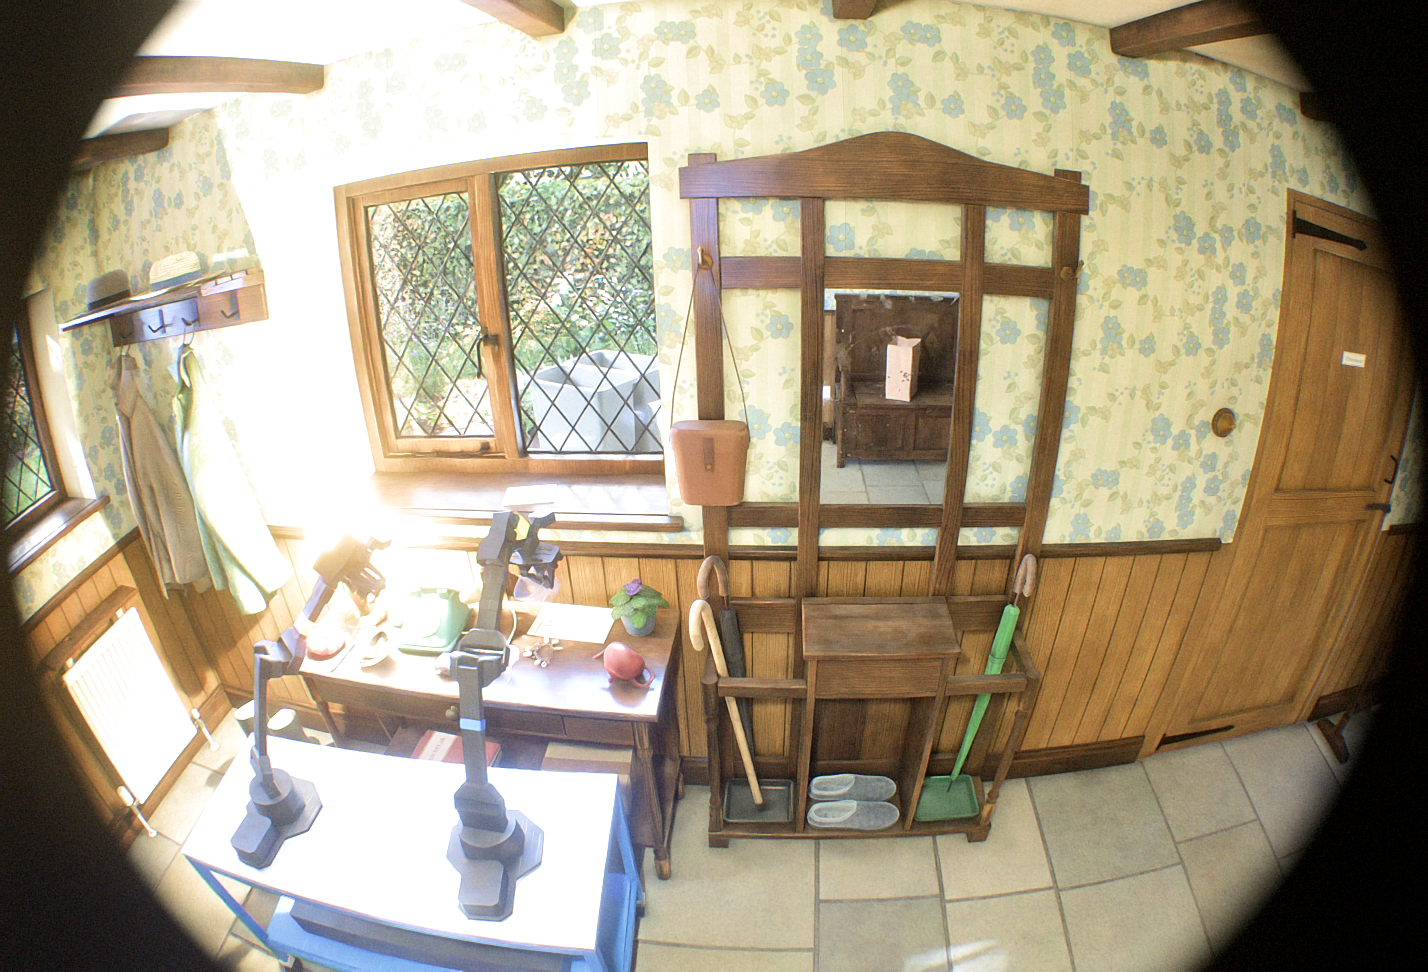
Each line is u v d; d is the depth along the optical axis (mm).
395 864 1167
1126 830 1754
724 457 1562
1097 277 1433
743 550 1782
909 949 1516
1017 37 1231
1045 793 1982
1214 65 1157
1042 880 1656
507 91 1387
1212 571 1709
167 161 1470
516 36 1331
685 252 1515
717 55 1327
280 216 1535
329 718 1696
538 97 1390
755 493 1735
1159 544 1672
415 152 1456
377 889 1098
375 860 1168
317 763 1410
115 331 1689
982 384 1570
